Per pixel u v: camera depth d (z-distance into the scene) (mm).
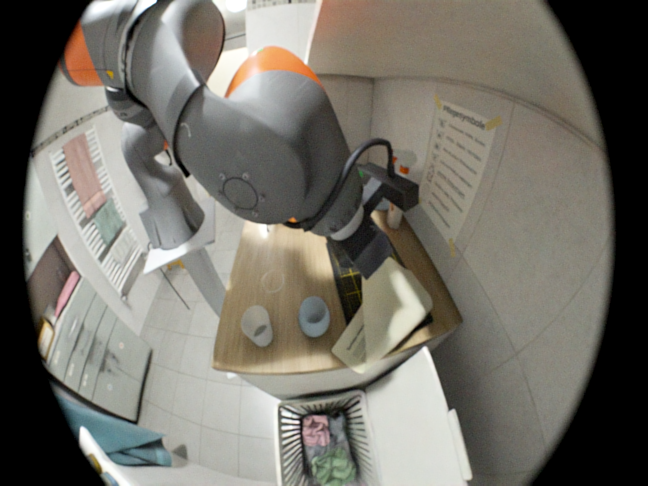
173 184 448
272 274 456
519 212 174
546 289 108
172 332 1077
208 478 349
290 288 426
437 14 68
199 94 80
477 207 286
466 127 278
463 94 260
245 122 91
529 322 135
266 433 709
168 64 69
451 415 176
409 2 68
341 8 101
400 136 592
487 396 191
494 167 223
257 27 523
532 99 85
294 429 605
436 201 436
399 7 80
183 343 1035
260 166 106
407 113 516
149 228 448
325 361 303
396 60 272
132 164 310
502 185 209
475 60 112
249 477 489
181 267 1569
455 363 328
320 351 318
